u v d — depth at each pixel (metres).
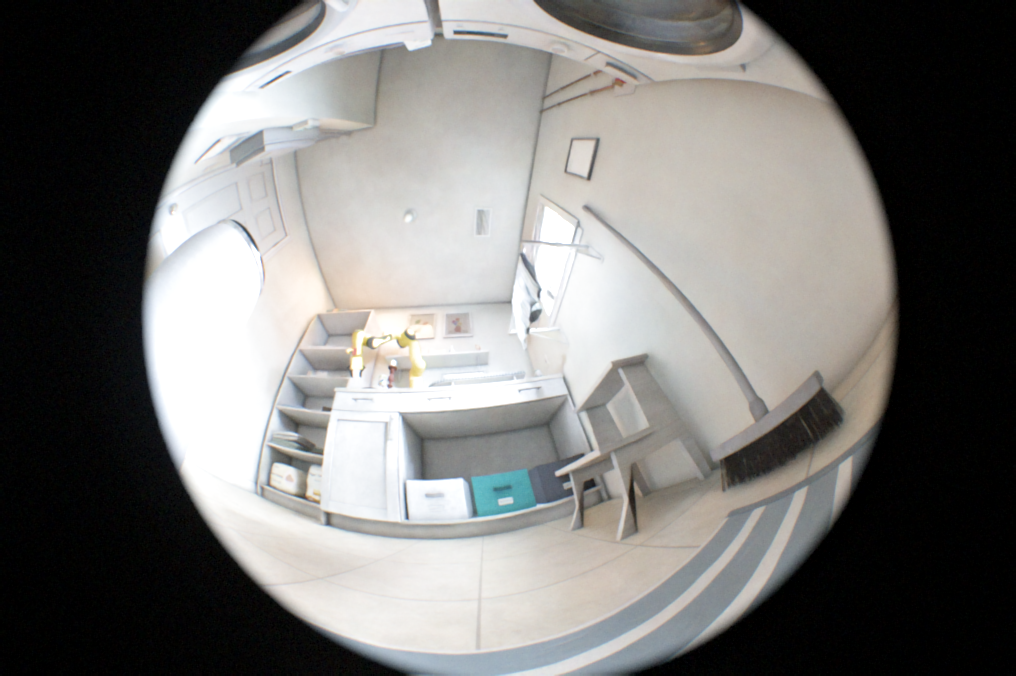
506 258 2.473
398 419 1.042
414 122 1.280
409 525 0.642
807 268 0.179
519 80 1.208
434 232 2.052
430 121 1.318
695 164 0.428
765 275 0.298
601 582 0.133
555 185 1.412
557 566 0.235
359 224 1.734
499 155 1.691
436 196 1.813
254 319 0.840
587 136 0.938
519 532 0.659
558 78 1.060
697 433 0.476
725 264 0.413
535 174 1.779
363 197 1.578
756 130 0.191
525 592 0.149
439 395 1.209
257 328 0.871
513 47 0.950
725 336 0.425
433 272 2.357
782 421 0.141
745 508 0.106
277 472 0.581
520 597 0.134
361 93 0.767
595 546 0.289
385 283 2.268
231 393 0.487
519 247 2.415
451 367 2.021
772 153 0.181
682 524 0.200
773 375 0.269
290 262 1.301
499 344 2.342
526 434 1.602
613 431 0.812
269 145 0.345
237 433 0.428
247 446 0.476
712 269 0.458
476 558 0.352
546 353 1.788
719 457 0.244
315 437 1.112
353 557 0.207
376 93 0.961
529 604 0.112
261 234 0.847
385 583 0.132
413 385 1.450
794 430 0.117
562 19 0.167
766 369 0.292
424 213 1.891
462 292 2.642
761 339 0.314
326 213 1.516
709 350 0.477
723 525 0.111
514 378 1.484
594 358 1.104
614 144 0.759
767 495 0.091
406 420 1.144
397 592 0.112
